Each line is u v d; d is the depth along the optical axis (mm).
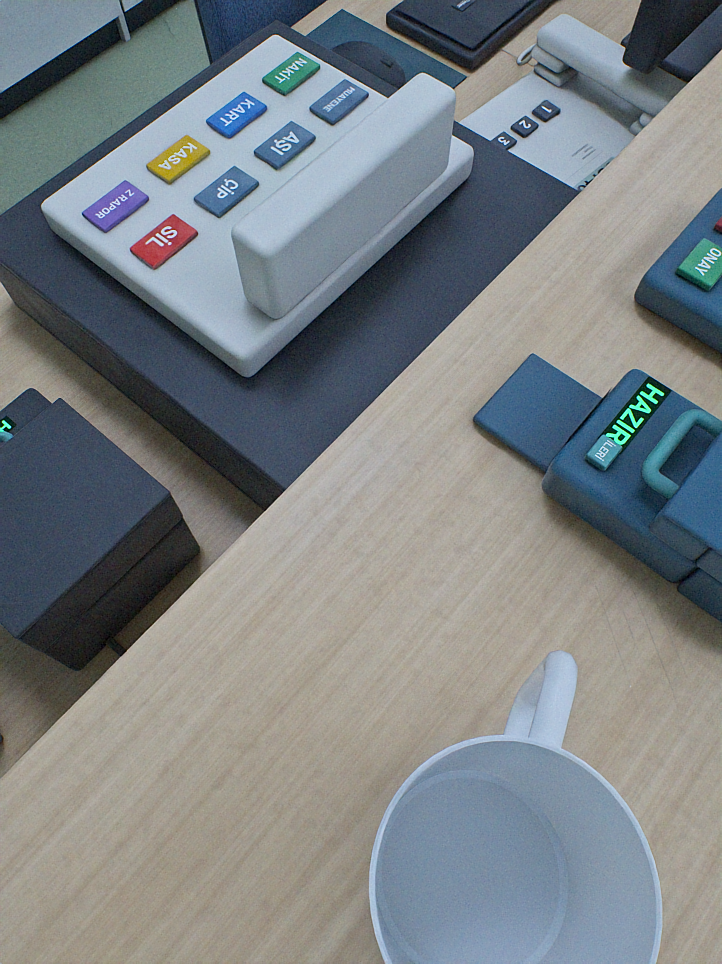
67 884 331
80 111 1961
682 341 450
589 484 373
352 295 643
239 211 638
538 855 331
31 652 615
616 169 511
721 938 320
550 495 398
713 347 440
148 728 358
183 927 323
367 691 365
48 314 685
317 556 394
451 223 676
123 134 729
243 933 322
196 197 638
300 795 345
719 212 457
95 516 531
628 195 501
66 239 658
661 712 359
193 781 348
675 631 376
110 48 2067
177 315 602
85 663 599
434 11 926
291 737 356
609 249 481
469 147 670
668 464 377
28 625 498
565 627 377
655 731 356
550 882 326
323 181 543
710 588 357
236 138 676
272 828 339
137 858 335
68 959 319
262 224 526
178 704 363
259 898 328
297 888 329
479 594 385
